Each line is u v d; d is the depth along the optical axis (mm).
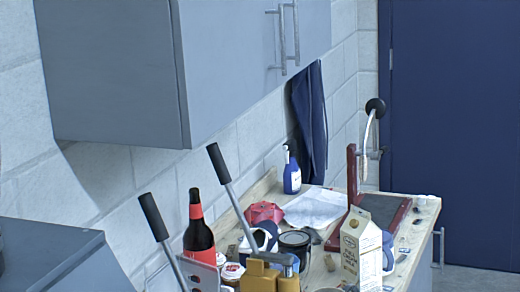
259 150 2571
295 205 2475
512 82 3427
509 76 3424
